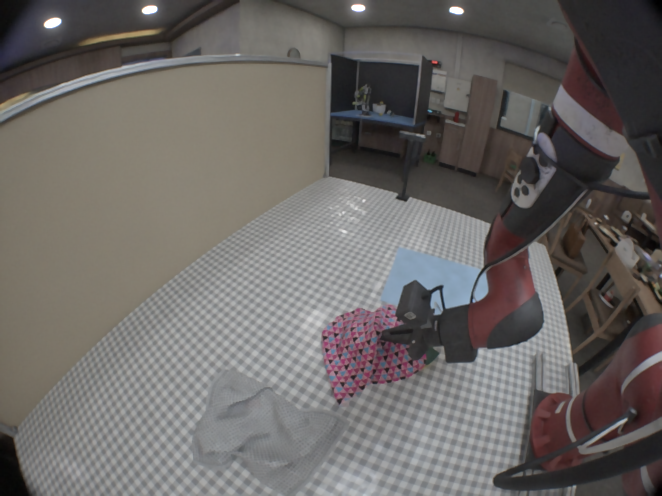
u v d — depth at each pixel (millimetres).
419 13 2250
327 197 1141
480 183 3585
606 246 975
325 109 1106
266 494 249
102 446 210
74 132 252
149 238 552
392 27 3111
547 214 204
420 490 259
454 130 3522
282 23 2297
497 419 355
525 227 249
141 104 381
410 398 426
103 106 291
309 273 727
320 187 1234
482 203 2914
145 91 372
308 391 439
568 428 213
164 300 590
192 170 619
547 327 539
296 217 985
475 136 3387
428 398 422
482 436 331
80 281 360
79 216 331
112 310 466
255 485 260
